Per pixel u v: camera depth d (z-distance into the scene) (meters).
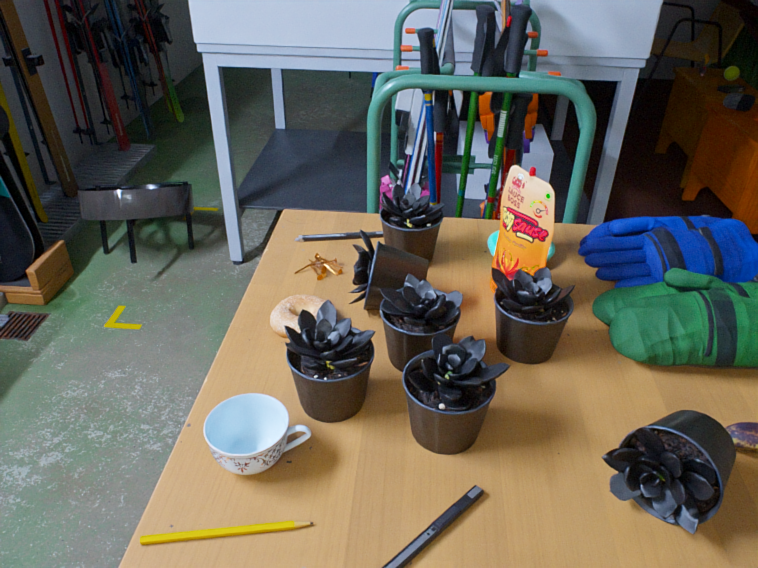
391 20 1.866
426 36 1.120
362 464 0.667
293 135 2.927
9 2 2.375
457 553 0.582
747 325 0.755
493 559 0.577
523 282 0.805
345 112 3.921
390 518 0.612
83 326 2.083
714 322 0.760
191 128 3.645
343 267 0.992
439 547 0.587
